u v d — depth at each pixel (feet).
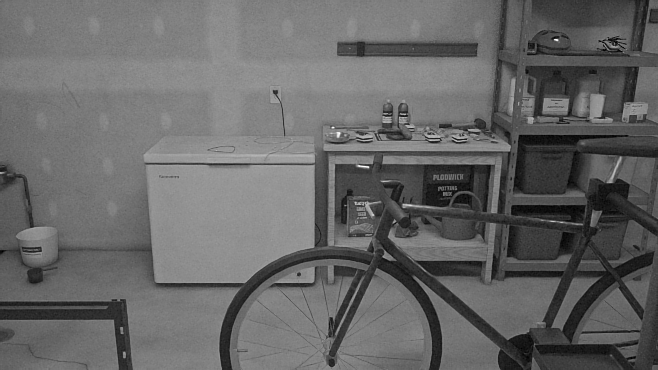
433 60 12.879
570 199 12.158
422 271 5.867
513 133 11.733
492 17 12.644
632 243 14.185
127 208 13.720
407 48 12.778
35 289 12.084
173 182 11.488
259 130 13.253
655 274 4.783
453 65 12.917
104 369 9.499
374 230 12.612
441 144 11.537
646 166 13.644
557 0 12.567
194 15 12.529
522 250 12.601
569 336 6.094
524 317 11.173
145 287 12.207
